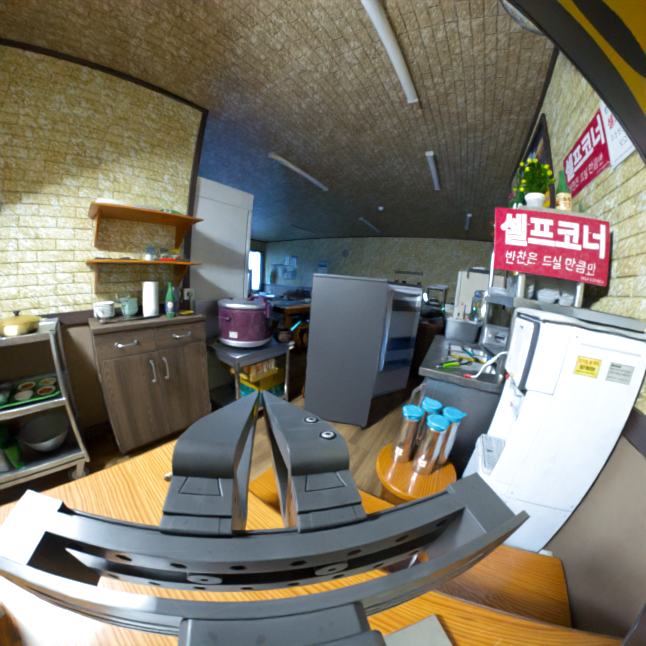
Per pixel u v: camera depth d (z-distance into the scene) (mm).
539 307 587
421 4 436
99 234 1052
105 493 272
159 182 1278
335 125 1600
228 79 1048
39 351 846
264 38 738
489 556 363
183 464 54
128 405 1048
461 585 308
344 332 1580
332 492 56
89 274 1053
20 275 713
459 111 1112
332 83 1103
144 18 454
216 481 55
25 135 512
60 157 721
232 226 1885
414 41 662
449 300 5121
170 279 1530
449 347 1315
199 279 1732
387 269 5992
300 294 6390
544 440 406
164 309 1420
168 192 1359
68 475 721
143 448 1178
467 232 4145
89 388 1120
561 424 379
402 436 776
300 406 1983
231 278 1994
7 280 653
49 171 701
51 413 849
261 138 1849
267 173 2674
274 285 8525
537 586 226
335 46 789
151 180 1229
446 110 1146
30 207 676
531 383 435
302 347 3536
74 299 1001
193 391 1413
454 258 4909
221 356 1531
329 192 3258
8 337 509
